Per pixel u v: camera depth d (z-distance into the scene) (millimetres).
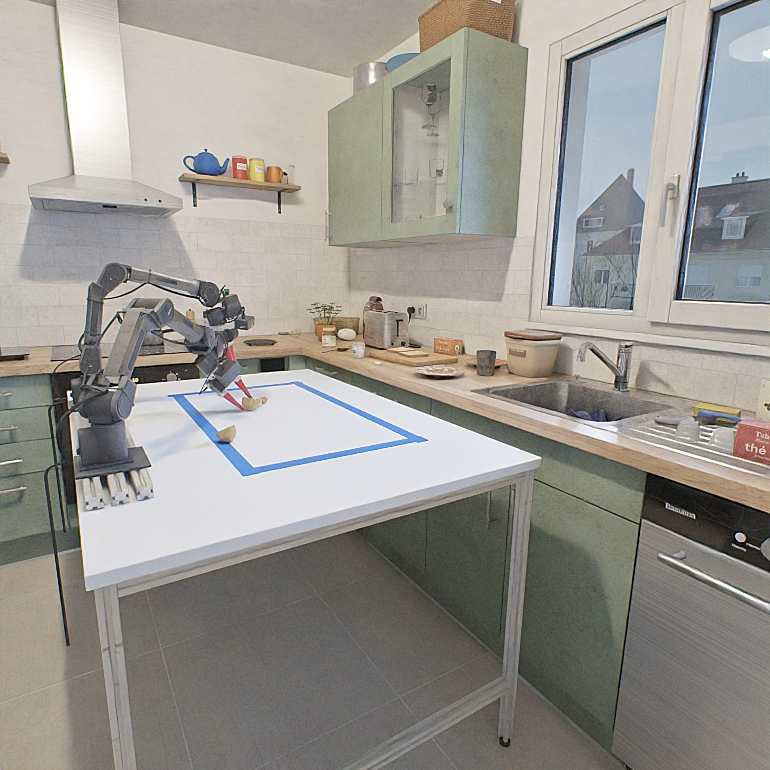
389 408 1675
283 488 1033
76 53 2233
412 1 2277
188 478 1078
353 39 2648
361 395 1855
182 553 795
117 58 2314
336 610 1967
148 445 1283
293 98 3012
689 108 1502
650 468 1085
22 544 2247
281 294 3189
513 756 1375
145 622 1886
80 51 2239
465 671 1670
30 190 2055
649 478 1114
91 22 2240
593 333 1839
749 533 955
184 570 819
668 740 1141
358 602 2017
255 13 2398
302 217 3176
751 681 981
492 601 1625
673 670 1114
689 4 1475
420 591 2093
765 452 1036
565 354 1980
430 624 1895
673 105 1540
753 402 1445
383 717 1492
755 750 987
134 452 1126
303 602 2013
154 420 1504
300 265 3219
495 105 1956
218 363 1456
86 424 1352
